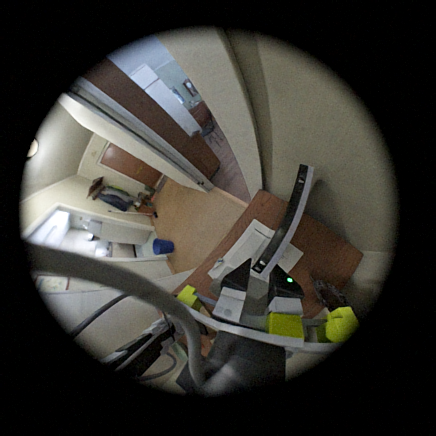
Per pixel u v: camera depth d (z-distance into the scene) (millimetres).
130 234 1707
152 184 2972
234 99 65
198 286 263
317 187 103
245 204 1061
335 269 86
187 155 981
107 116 247
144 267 1027
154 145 612
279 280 60
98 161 1339
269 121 76
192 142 912
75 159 743
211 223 1246
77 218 1341
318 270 110
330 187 79
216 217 1231
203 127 2617
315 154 67
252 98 59
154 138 567
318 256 121
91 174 1305
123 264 820
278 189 214
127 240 1705
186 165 931
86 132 651
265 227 218
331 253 103
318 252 124
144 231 1957
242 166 242
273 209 219
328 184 79
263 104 59
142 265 1031
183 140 835
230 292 62
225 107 83
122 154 1754
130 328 169
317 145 56
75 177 926
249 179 266
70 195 671
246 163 198
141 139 514
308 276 120
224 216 1173
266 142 114
